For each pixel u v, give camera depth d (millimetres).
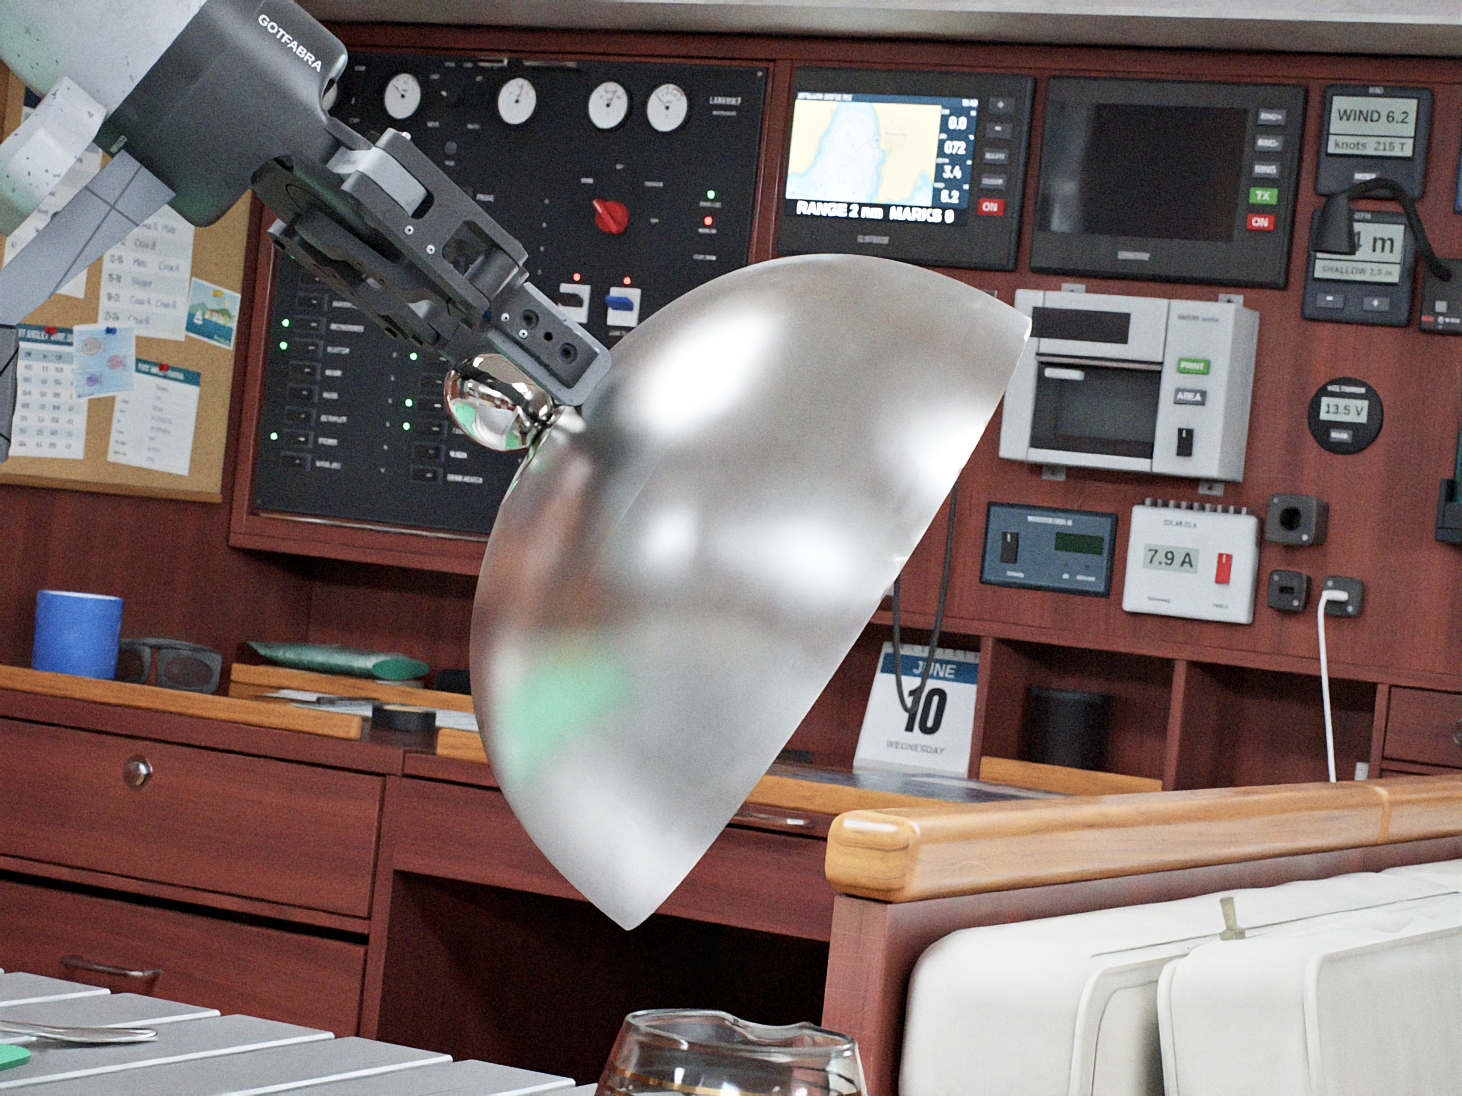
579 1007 3361
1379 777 3144
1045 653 3451
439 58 3637
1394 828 2275
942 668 3448
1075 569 3279
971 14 3201
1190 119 3231
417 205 1041
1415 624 3132
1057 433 3294
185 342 3626
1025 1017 1560
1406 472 3142
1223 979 1573
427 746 3085
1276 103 3194
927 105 3356
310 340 3696
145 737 3162
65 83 1050
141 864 3156
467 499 3598
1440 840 2424
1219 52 3240
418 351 3634
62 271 1056
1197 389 3155
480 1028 3196
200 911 3700
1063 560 3285
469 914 3159
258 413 3731
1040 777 3295
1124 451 3197
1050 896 1766
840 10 3262
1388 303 3136
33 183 1023
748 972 3588
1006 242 3312
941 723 3427
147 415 3578
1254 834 2015
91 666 3329
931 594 3354
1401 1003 1651
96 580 3543
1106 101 3271
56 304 3430
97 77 1047
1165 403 3172
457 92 3612
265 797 3096
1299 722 3355
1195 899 1879
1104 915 1736
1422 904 1872
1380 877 2138
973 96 3335
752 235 3461
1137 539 3235
